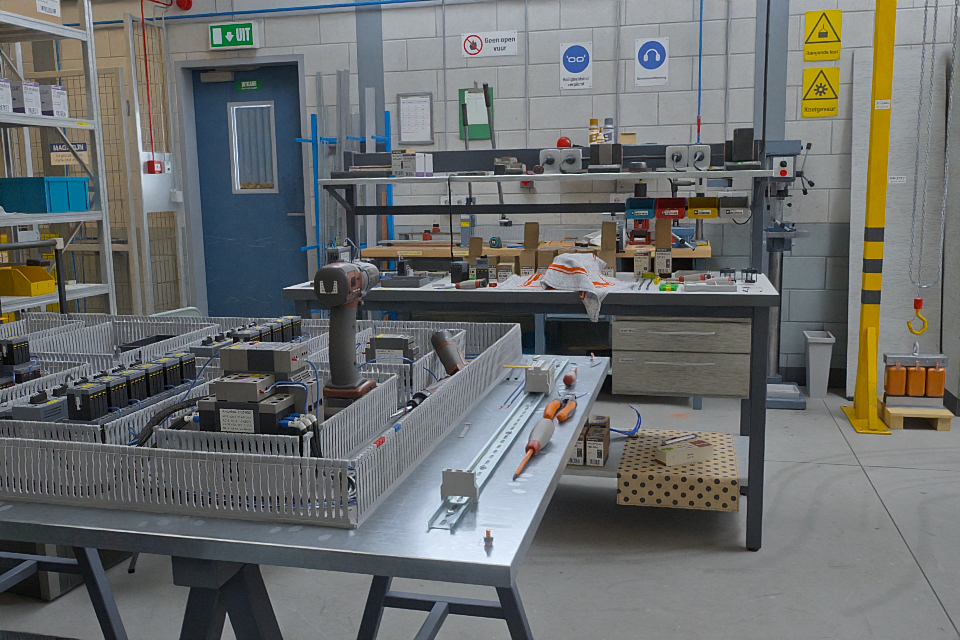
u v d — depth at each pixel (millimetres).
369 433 1331
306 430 1121
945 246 4850
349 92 5739
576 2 5303
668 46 5211
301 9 5683
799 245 5211
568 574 2838
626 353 2978
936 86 4868
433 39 5550
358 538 973
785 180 4712
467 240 5112
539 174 3302
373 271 1404
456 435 1365
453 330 1878
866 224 4404
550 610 2602
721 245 5320
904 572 2807
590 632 2471
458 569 912
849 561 2895
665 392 2987
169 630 2526
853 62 4987
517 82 5464
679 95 5244
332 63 5736
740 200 3332
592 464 3134
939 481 3634
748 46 5108
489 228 5186
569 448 1322
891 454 3998
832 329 5240
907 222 4910
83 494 1086
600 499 3501
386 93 5679
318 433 1151
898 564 2866
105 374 1369
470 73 5527
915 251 4901
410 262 3410
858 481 3652
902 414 4368
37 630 2540
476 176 3334
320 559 951
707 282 3009
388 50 5632
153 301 5888
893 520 3233
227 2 5846
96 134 4357
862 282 4477
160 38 5934
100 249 4449
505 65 5466
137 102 5677
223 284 6354
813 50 5024
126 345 1847
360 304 1338
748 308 2872
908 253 4910
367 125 5691
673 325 2925
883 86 4259
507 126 5523
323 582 2814
